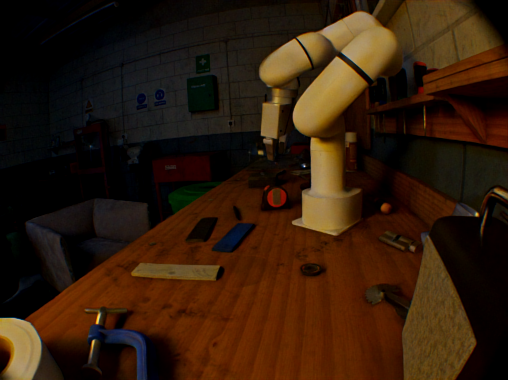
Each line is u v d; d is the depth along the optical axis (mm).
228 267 452
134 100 3617
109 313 319
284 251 500
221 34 3113
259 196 931
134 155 3485
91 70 3636
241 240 563
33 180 3846
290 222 654
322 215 573
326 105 438
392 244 467
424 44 477
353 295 339
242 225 638
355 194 582
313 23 2831
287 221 663
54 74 3819
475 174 358
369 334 258
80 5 2431
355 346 245
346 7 1199
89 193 4246
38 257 1380
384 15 634
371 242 500
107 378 205
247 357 249
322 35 473
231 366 237
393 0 517
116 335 253
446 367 90
